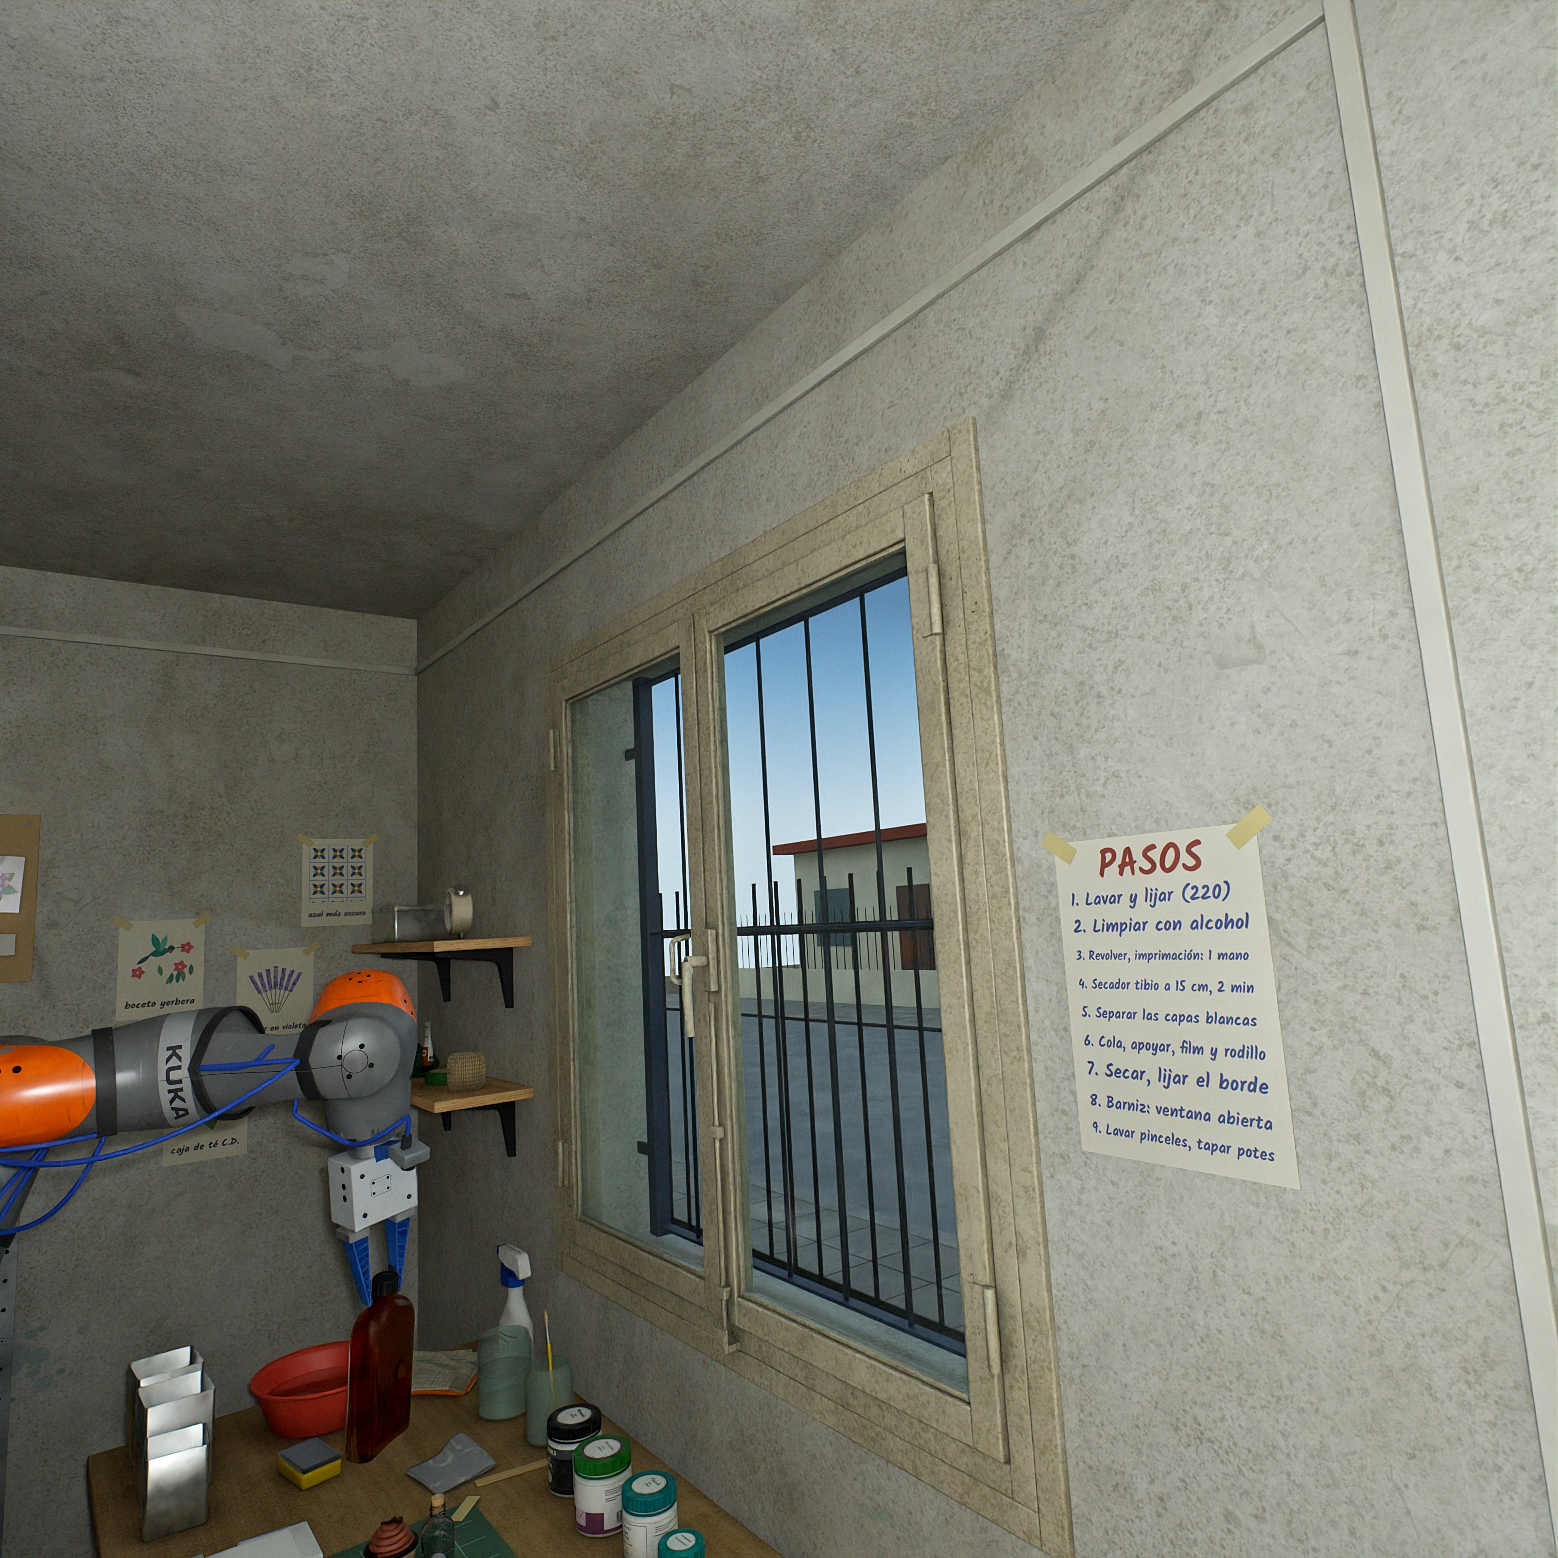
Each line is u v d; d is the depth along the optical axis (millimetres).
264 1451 1626
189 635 2447
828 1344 1231
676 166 1169
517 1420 1684
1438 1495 721
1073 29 1014
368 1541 1362
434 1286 2434
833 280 1349
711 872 1489
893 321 1233
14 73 1000
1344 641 799
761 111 1096
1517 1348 687
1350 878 787
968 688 1104
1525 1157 678
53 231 1220
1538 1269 670
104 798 2295
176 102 1044
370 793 2644
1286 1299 812
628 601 1783
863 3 973
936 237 1194
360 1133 1244
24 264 1276
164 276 1312
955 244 1168
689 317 1462
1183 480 919
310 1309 2386
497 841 2233
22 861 2180
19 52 977
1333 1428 779
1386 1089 760
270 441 1757
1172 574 923
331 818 2578
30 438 1703
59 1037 2182
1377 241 781
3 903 2150
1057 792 1016
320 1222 2426
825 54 1028
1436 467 751
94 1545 2091
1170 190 943
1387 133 790
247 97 1043
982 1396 1034
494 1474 1515
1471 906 710
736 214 1254
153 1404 1581
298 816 2532
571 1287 1842
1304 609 825
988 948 1065
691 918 1529
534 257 1314
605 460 1882
